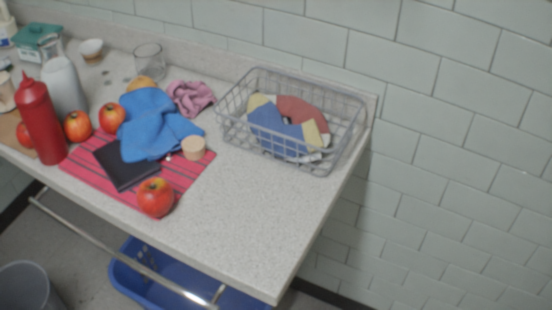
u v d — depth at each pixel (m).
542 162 0.855
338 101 1.001
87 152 0.965
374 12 0.849
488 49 0.772
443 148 0.976
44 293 1.502
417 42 0.844
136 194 0.879
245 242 0.805
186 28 1.118
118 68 1.211
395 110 0.978
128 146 0.937
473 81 0.833
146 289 1.688
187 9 1.074
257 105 0.986
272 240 0.809
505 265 1.100
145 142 0.945
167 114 1.017
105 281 1.724
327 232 1.385
